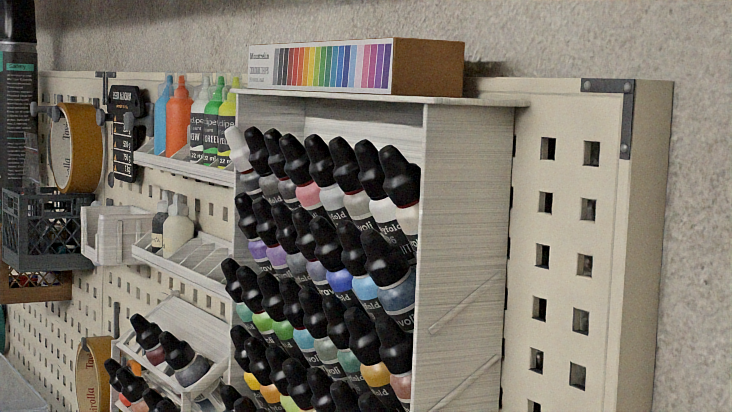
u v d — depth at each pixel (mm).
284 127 724
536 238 524
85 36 1278
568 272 504
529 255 529
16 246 1152
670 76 478
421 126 605
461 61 553
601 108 484
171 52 1027
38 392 1411
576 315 503
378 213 553
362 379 586
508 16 577
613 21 508
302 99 728
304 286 646
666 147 478
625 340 478
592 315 491
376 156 547
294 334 637
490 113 530
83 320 1222
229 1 904
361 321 553
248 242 720
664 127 476
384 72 544
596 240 488
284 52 656
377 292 552
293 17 801
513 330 541
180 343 794
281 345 683
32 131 1331
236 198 681
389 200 550
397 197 524
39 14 1469
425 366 527
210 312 891
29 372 1453
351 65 576
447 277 528
